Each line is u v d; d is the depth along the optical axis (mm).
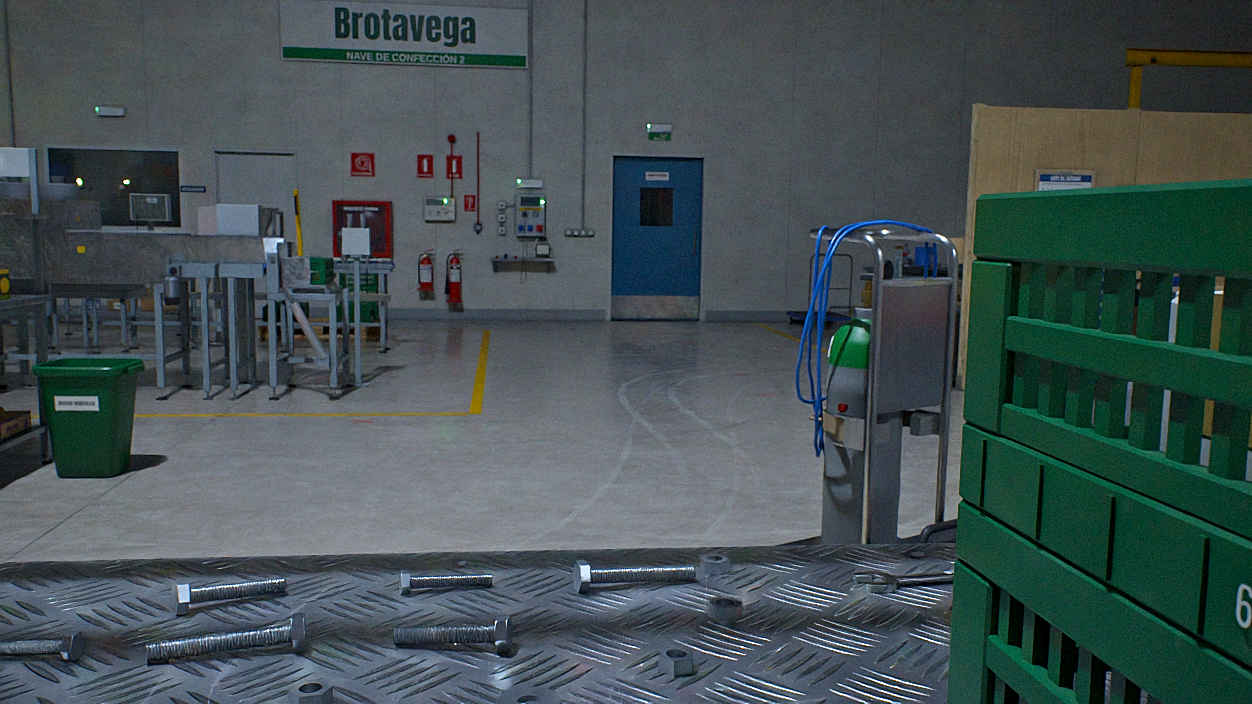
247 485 5018
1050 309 346
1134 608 297
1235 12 14295
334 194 13227
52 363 5160
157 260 7192
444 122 13274
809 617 607
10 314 4969
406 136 13242
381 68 13108
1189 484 275
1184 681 275
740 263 13932
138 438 6040
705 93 13607
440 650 551
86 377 4998
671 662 524
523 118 13380
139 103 12836
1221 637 262
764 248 13945
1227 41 14332
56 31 12634
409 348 10504
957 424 6904
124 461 5219
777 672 531
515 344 11006
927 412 2856
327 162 13170
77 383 5002
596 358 9972
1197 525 271
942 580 667
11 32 12580
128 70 12777
